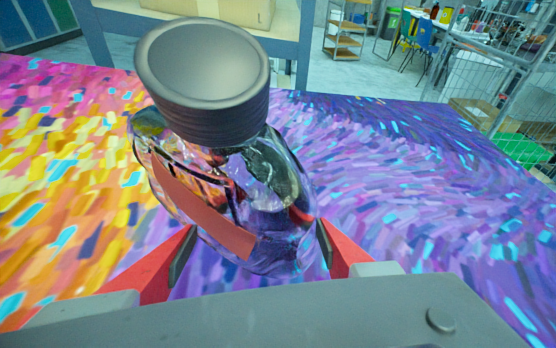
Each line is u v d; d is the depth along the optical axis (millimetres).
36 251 286
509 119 1983
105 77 595
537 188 507
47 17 2729
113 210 331
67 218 317
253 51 72
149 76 62
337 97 718
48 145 406
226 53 70
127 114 496
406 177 470
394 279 78
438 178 483
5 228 303
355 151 513
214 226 135
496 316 70
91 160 392
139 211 334
